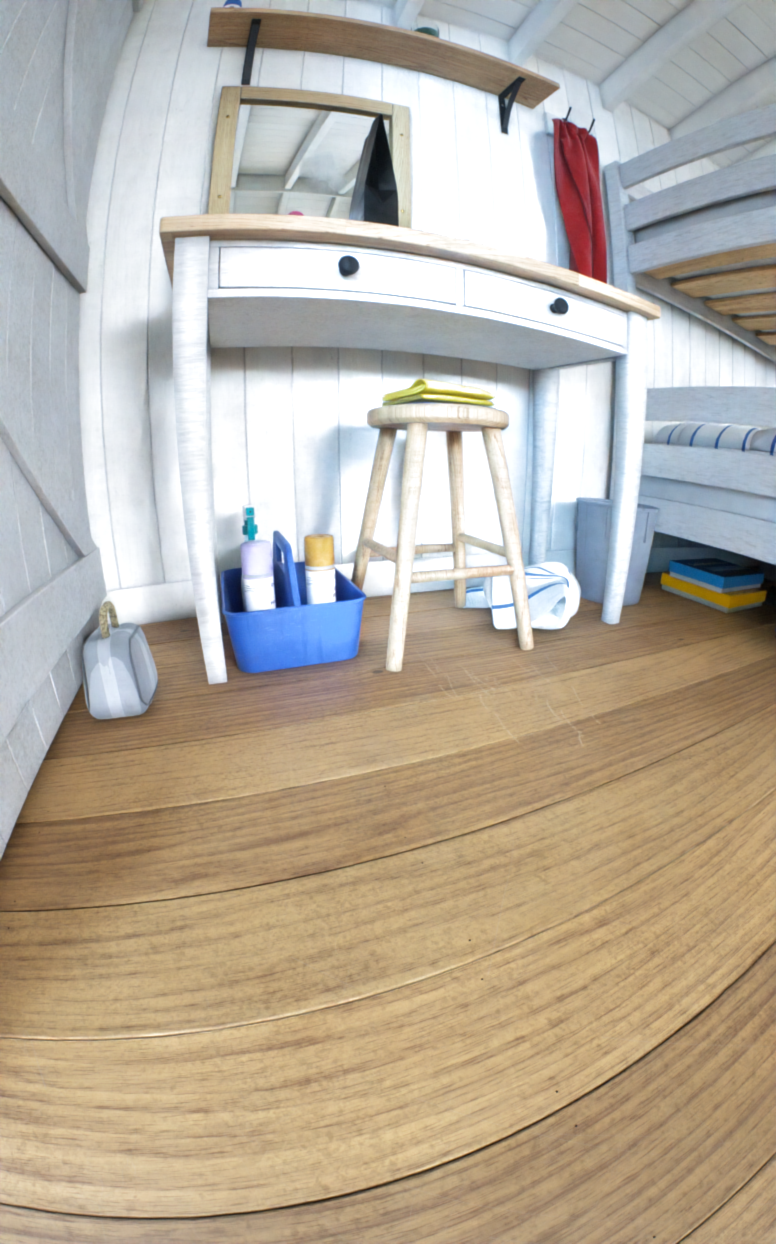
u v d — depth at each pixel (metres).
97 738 0.599
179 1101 0.196
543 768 0.555
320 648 0.831
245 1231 0.118
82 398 0.829
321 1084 0.222
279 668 0.821
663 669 0.811
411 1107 0.208
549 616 0.963
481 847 0.437
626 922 0.334
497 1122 0.193
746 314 1.198
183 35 0.467
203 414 0.611
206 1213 0.125
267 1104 0.205
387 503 1.171
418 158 0.834
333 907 0.370
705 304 1.205
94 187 0.626
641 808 0.470
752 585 1.211
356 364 1.016
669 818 0.449
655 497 1.220
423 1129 0.192
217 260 0.536
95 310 0.763
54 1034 0.216
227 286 0.557
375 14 0.562
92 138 0.485
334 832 0.460
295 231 0.528
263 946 0.328
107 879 0.373
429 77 0.715
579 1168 0.152
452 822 0.473
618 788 0.507
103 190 0.639
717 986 0.254
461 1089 0.218
